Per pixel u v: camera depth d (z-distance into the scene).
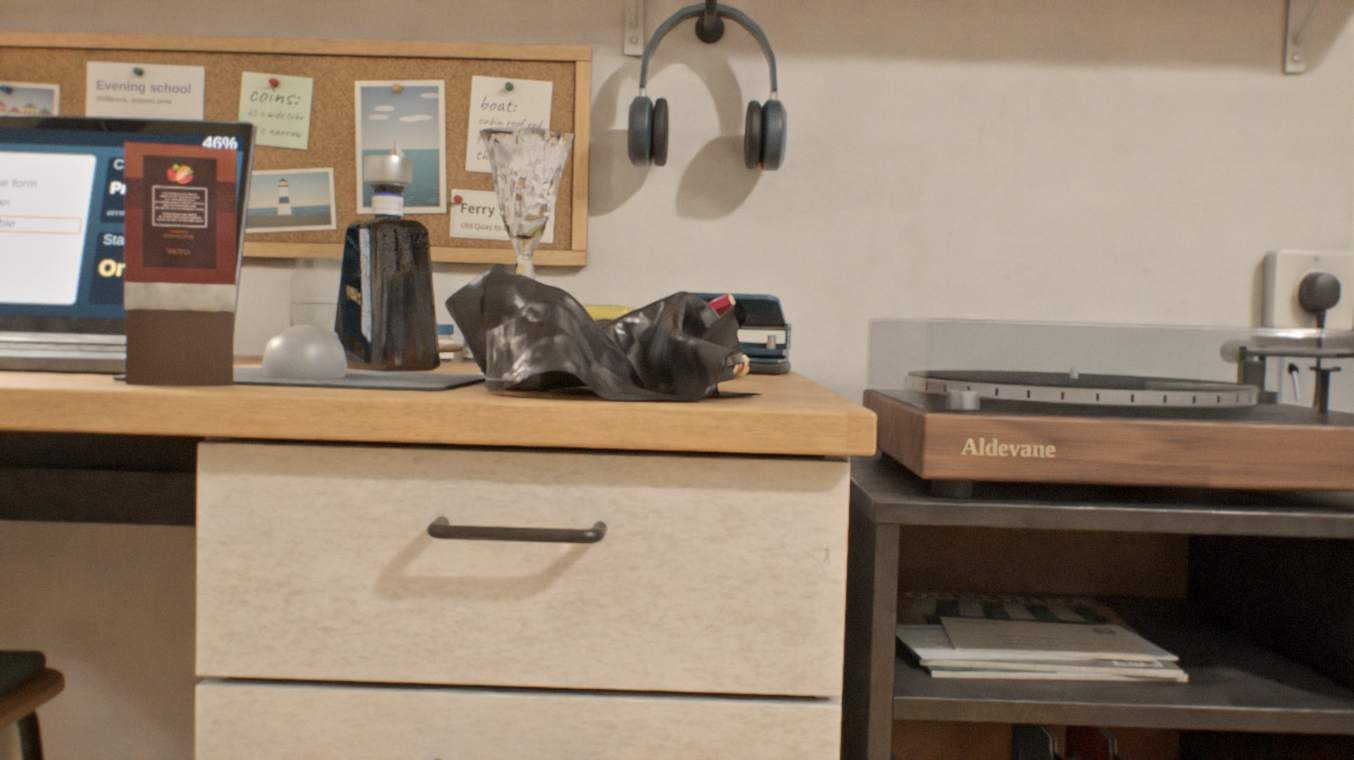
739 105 1.332
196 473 1.157
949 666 1.022
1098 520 0.930
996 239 1.336
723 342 0.805
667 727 0.762
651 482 0.754
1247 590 1.194
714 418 0.729
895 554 0.944
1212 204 1.331
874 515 0.932
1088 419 0.933
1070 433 0.932
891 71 1.328
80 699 1.377
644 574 0.757
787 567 0.756
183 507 1.158
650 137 1.248
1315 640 1.063
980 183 1.333
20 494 1.160
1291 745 1.099
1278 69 1.323
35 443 1.266
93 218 1.117
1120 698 0.963
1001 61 1.326
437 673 0.762
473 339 0.821
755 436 0.730
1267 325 1.323
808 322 1.344
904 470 1.128
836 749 0.761
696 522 0.755
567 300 0.783
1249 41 1.322
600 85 1.333
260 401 0.732
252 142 1.143
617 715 0.762
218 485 0.758
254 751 0.766
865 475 1.082
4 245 1.106
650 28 1.329
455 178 1.329
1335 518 0.928
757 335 1.345
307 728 0.765
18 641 1.374
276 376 0.850
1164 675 1.008
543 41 1.331
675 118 1.334
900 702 0.952
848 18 1.326
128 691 1.376
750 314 1.226
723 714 0.761
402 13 1.332
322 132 1.328
